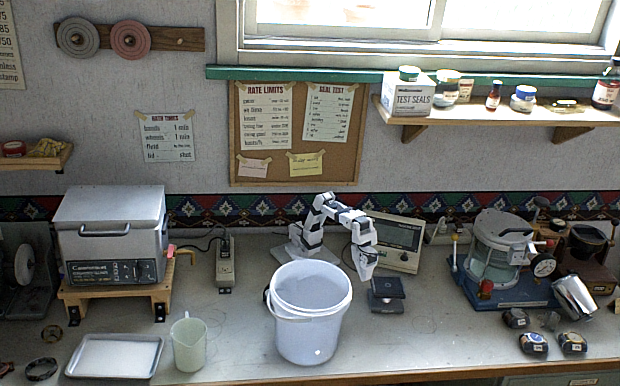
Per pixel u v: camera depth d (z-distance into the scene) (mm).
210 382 1222
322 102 1529
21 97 1423
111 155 1540
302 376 1254
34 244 1394
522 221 1535
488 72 1545
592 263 1617
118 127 1500
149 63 1422
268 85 1483
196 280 1521
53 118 1463
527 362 1337
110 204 1296
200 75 1456
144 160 1558
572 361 1350
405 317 1447
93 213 1258
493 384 1386
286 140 1576
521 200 1817
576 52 1582
